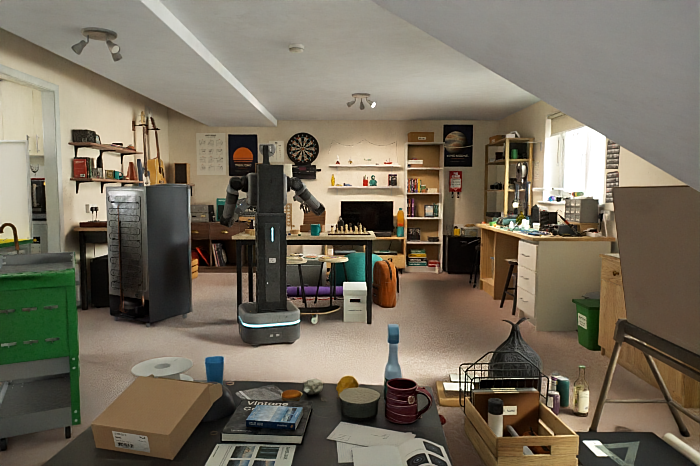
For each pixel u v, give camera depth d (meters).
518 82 0.887
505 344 2.735
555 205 5.235
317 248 7.092
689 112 0.669
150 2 2.614
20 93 4.835
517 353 2.665
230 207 3.778
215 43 3.522
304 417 1.449
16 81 4.059
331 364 3.305
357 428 1.430
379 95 5.400
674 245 1.808
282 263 3.689
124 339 3.857
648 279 2.005
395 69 4.257
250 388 1.730
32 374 2.199
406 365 3.290
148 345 3.710
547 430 2.232
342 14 2.942
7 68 3.839
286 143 7.292
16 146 4.394
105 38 3.032
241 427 1.386
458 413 2.577
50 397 2.582
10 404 2.496
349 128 7.262
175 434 1.275
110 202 4.281
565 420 2.499
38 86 4.253
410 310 4.826
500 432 2.213
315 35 3.338
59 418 2.252
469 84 4.841
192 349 3.615
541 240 4.052
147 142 6.565
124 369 3.207
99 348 3.635
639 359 3.011
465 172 7.287
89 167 4.811
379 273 4.937
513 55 0.795
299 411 1.442
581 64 0.704
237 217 3.923
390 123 7.249
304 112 6.562
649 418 2.524
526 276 4.290
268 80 4.686
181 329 4.143
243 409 1.501
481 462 2.109
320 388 1.669
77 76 4.862
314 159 7.270
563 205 5.041
